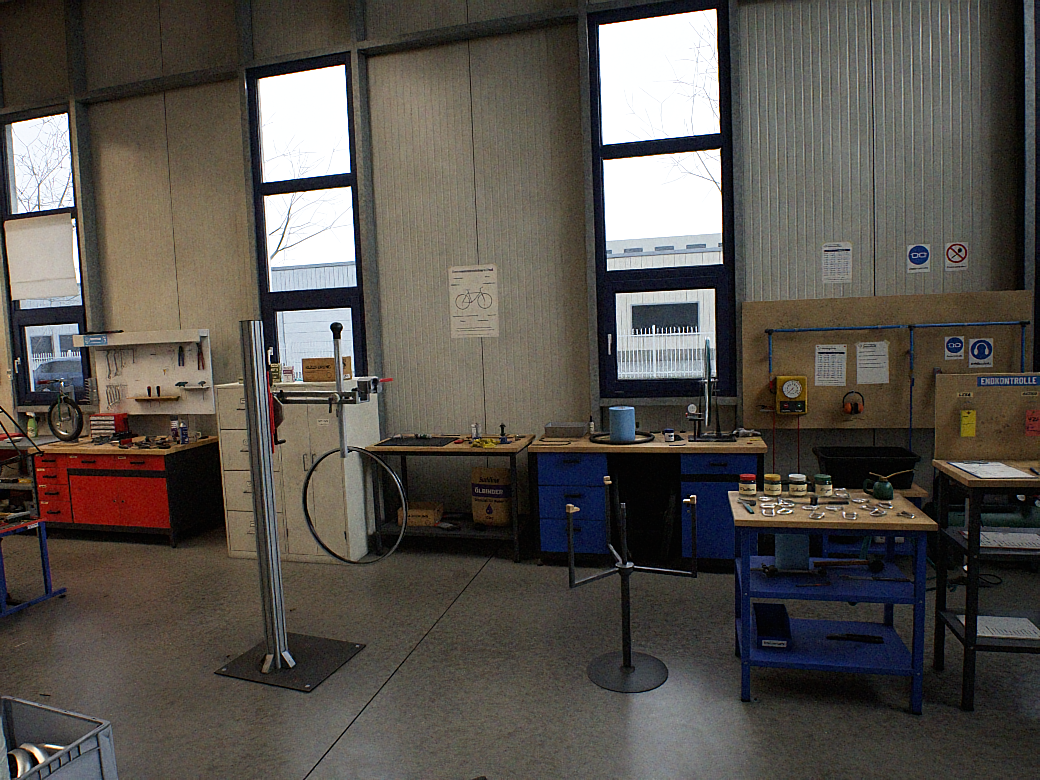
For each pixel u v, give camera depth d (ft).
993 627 9.316
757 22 15.584
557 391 17.604
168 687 10.550
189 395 19.811
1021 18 14.224
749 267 16.145
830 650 9.633
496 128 17.365
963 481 8.810
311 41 18.417
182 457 18.219
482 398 18.134
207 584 15.083
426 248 18.136
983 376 9.658
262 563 10.912
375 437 17.486
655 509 16.737
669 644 11.419
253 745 8.956
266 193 18.806
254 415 10.684
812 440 16.149
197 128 19.565
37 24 20.701
